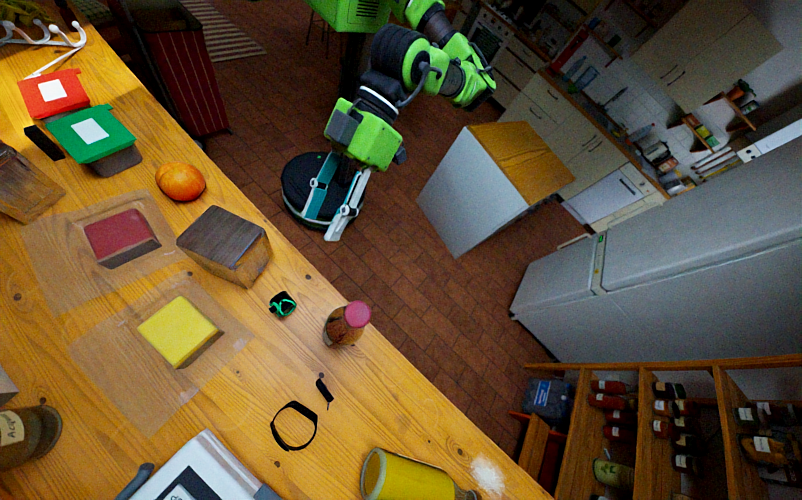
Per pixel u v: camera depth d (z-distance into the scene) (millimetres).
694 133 1989
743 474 590
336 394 432
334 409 420
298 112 1878
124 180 437
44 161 386
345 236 1554
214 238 349
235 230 367
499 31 2859
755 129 1701
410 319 1479
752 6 1415
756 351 849
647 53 1823
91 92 478
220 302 421
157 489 253
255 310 439
